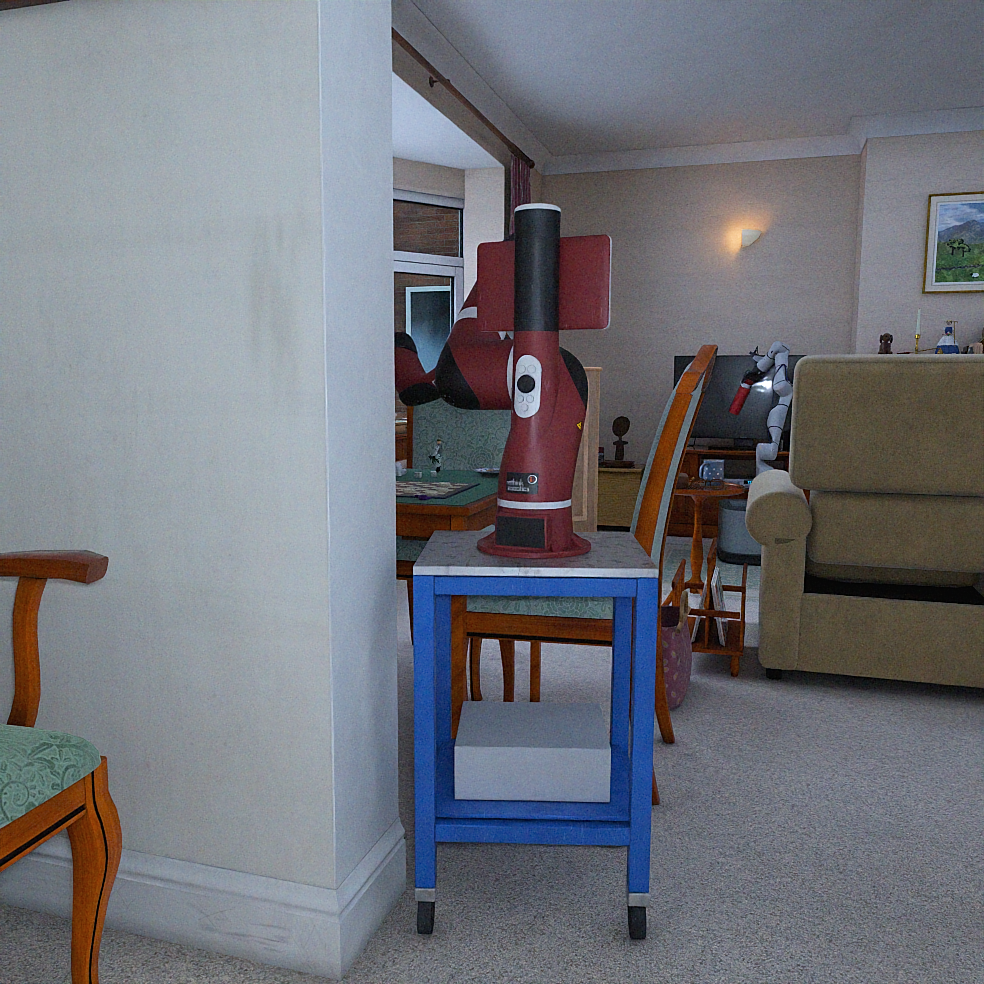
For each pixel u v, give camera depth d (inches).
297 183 50.09
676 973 55.78
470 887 65.19
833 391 100.98
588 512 175.88
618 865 68.29
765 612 109.10
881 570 110.63
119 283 54.49
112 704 58.61
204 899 57.36
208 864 57.80
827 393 101.30
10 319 57.33
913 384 98.36
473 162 198.39
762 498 107.64
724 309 225.23
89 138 53.89
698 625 122.71
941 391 97.62
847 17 142.89
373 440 57.47
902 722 97.71
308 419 51.67
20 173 55.72
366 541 57.09
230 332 52.56
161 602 56.42
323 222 49.86
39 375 57.17
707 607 112.50
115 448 56.06
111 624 57.83
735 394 216.93
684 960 57.04
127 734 58.53
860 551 105.65
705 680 111.28
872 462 102.13
